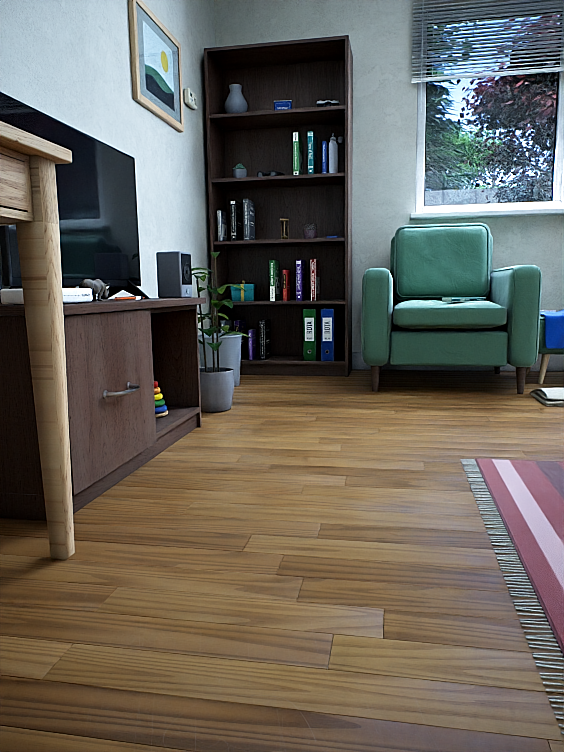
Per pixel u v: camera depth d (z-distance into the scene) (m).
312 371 3.450
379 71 3.413
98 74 2.187
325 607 0.947
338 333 3.651
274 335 3.726
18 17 1.724
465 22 3.256
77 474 1.313
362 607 0.946
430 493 1.463
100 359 1.408
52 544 1.128
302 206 3.574
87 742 0.671
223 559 1.122
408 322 2.752
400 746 0.659
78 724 0.699
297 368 3.464
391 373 3.510
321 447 1.900
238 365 3.108
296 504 1.402
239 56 3.342
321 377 3.391
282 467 1.694
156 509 1.383
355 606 0.949
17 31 1.721
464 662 0.804
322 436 2.042
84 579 1.051
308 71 3.451
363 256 3.587
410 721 0.697
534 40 3.208
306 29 3.451
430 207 3.499
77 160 1.661
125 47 2.399
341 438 2.010
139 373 1.624
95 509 1.389
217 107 3.466
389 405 2.560
